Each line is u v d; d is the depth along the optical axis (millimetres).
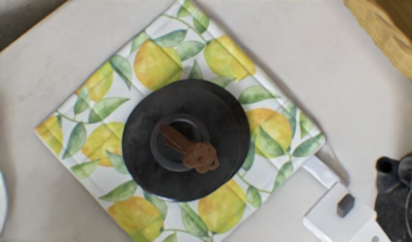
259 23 810
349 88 790
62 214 775
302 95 791
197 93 766
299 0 813
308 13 810
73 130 783
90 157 777
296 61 799
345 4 803
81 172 775
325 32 804
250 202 761
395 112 783
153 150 753
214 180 747
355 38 802
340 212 529
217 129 756
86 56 810
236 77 789
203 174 748
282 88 793
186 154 744
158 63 795
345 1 793
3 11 877
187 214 761
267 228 763
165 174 749
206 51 797
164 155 752
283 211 766
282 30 807
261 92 784
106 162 775
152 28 805
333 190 546
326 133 781
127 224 761
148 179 750
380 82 790
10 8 883
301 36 805
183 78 791
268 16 811
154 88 790
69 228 771
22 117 799
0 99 804
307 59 799
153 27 805
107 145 779
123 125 784
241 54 794
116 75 794
